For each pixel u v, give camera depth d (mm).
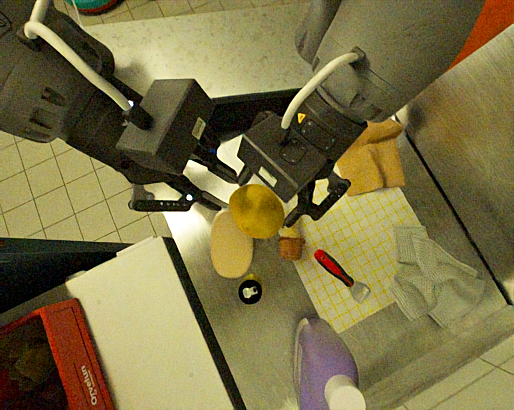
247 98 1046
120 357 677
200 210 739
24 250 647
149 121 194
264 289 699
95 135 224
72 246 823
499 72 478
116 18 1865
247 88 1015
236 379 658
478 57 500
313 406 499
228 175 327
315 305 689
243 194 343
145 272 717
